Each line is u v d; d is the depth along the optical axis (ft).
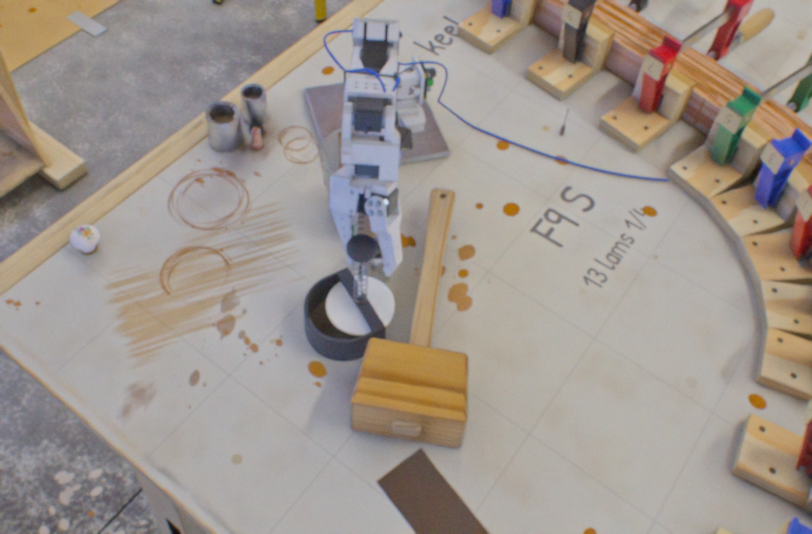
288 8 8.722
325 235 3.429
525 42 4.302
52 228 3.366
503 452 2.880
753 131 3.654
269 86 3.976
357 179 2.783
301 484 2.766
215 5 8.679
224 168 3.626
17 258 3.266
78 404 2.894
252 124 3.777
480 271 3.361
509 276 3.354
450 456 2.859
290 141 3.753
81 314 3.123
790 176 3.493
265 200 3.526
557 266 3.402
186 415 2.894
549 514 2.753
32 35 8.187
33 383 5.873
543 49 4.275
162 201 3.489
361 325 3.056
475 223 3.518
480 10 4.348
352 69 2.918
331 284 3.180
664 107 3.890
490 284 3.324
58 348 3.028
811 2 4.682
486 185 3.659
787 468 2.841
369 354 2.852
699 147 3.891
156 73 7.970
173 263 3.294
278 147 3.725
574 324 3.230
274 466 2.799
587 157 3.805
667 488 2.835
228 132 3.604
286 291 3.243
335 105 3.866
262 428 2.881
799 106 3.898
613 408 3.012
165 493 2.747
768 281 3.342
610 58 4.156
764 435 2.914
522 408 2.990
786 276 3.364
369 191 2.763
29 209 6.844
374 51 3.034
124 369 2.990
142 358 3.022
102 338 3.065
